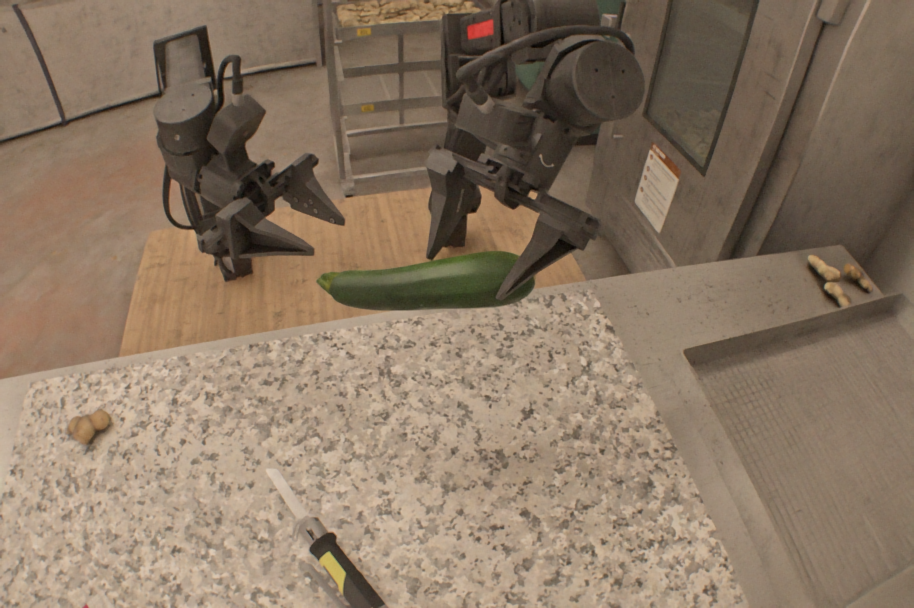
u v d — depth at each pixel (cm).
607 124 175.9
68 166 260.6
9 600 42.8
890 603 46.5
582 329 74.5
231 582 48.9
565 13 38.7
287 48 323.5
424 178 246.2
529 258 42.0
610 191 194.7
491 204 105.8
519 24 40.1
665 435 63.3
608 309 77.5
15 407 59.8
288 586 49.4
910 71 85.8
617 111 36.1
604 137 180.1
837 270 84.4
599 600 49.7
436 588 50.4
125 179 246.7
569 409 65.6
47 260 203.4
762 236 120.4
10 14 235.0
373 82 215.4
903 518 53.7
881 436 62.7
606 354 71.7
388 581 50.7
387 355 70.1
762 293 81.8
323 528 51.7
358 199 105.3
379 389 66.5
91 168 256.8
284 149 262.4
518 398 66.5
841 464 59.5
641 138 157.4
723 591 49.6
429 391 66.6
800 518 55.1
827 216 119.1
